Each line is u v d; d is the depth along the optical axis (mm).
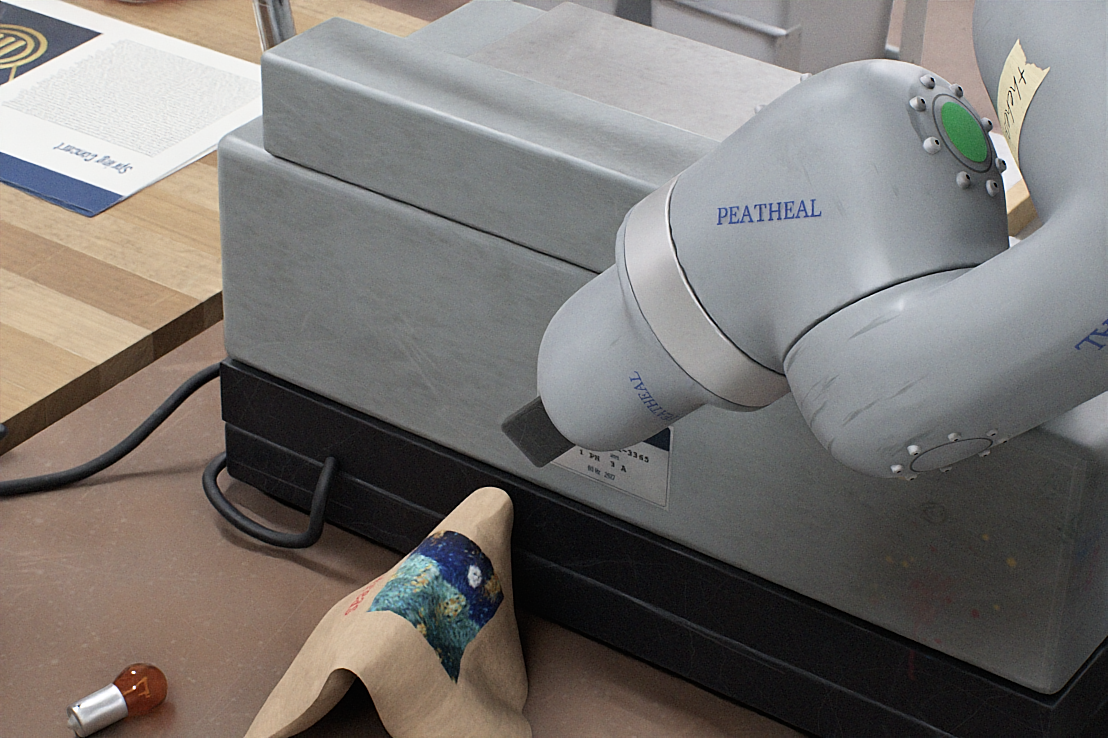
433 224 1150
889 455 777
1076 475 1009
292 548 1266
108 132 1642
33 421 1383
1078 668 1077
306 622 1226
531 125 1112
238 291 1240
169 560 1265
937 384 751
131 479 1322
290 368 1242
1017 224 1132
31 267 1500
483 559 1153
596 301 847
